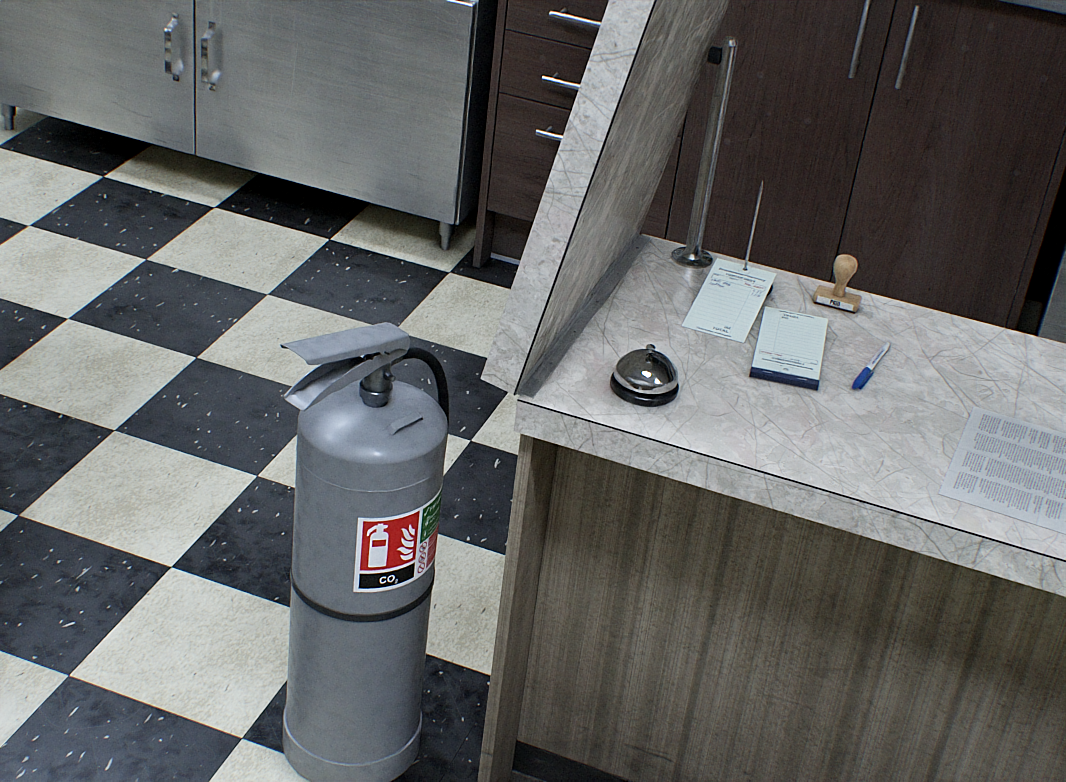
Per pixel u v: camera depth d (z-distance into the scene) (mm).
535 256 1923
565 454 2207
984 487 1965
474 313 3712
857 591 2143
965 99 3291
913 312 2312
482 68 3701
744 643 2250
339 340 2126
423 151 3757
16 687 2603
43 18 3961
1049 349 2261
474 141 3788
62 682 2622
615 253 2290
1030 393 2158
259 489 3091
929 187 3404
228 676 2668
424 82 3672
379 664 2369
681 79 2133
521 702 2452
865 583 2133
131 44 3905
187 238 3872
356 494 2202
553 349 2129
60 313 3541
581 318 2206
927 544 1917
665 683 2334
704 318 2229
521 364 2002
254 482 3107
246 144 3923
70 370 3362
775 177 3515
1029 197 3339
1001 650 2107
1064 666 2084
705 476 1983
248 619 2787
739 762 2354
